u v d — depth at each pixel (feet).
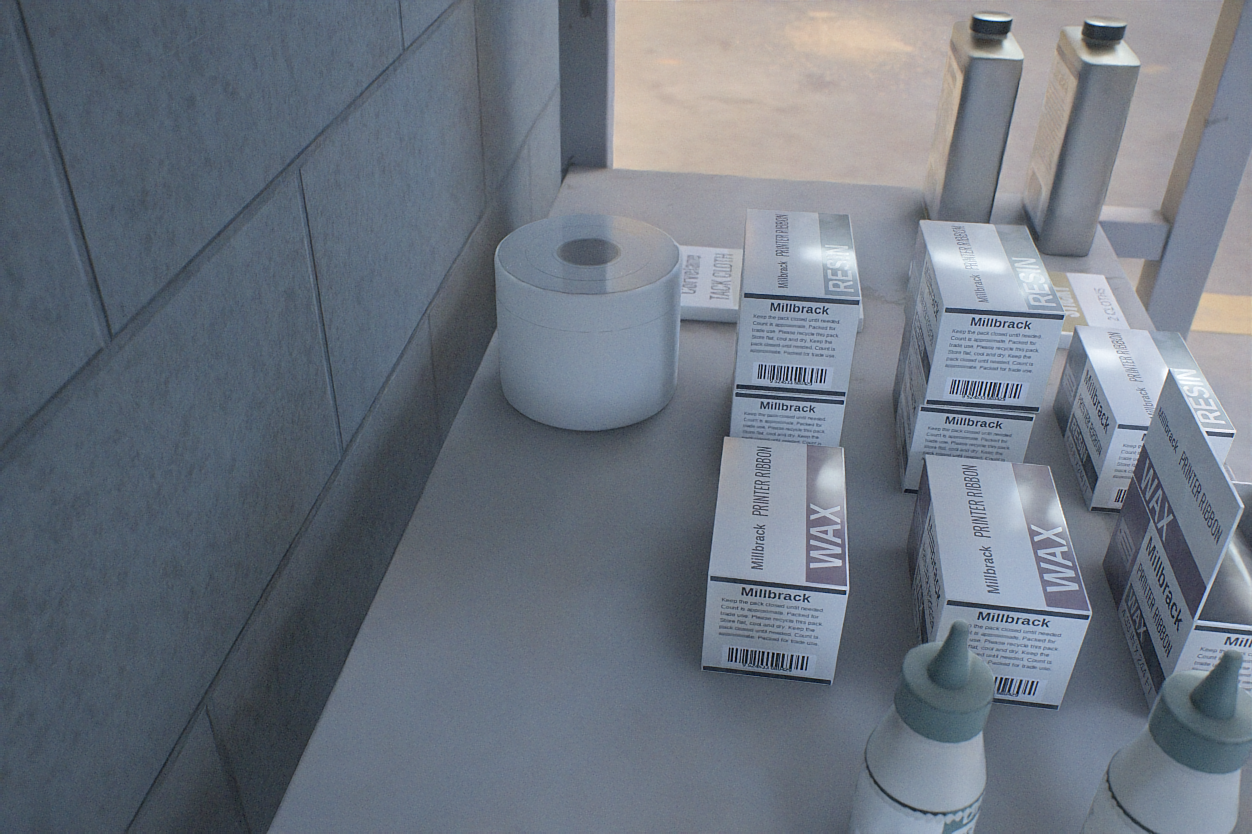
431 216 2.904
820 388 2.202
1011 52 3.019
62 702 1.434
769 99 6.480
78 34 1.348
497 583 2.076
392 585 2.067
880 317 2.946
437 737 1.778
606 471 2.368
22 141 1.262
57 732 1.429
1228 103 3.418
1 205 1.236
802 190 3.647
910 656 1.384
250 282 1.874
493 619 1.998
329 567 2.371
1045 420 2.555
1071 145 3.093
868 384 2.671
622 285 2.332
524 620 1.997
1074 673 1.913
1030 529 1.882
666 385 2.536
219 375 1.791
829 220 2.372
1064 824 1.663
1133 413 2.181
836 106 6.397
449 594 2.049
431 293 2.965
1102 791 1.448
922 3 8.379
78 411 1.414
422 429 2.991
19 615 1.330
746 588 1.784
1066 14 8.182
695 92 6.563
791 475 1.996
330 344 2.265
